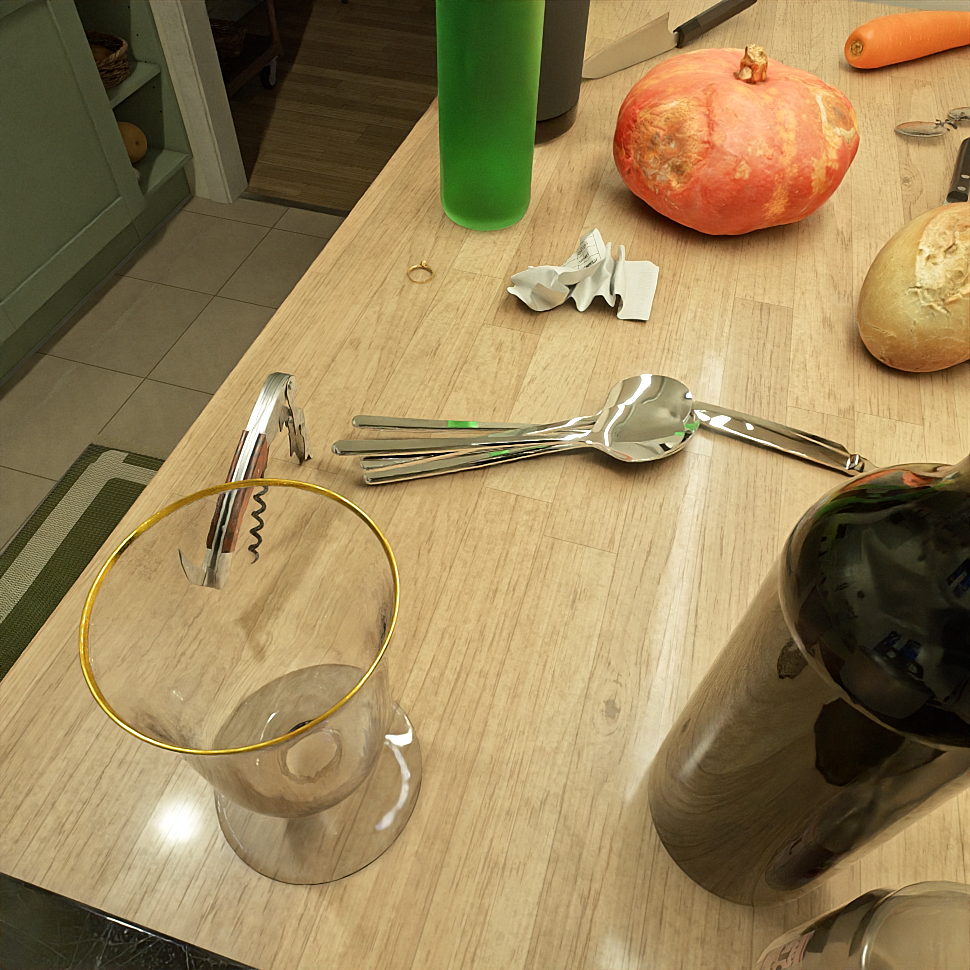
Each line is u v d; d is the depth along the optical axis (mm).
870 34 771
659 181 572
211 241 2145
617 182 657
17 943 290
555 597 397
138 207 1980
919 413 488
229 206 2259
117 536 416
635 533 424
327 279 563
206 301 1978
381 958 295
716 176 543
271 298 1991
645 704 362
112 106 1853
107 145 1824
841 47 845
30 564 1461
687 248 597
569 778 339
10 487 1583
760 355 520
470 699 361
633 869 316
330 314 538
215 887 309
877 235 614
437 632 383
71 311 1925
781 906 309
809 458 454
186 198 2263
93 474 1603
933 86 788
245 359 507
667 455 451
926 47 802
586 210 628
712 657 378
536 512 432
